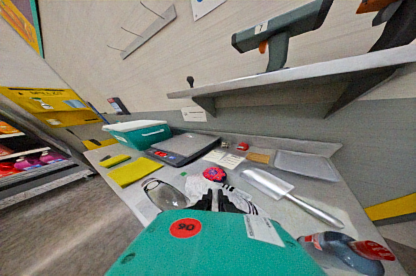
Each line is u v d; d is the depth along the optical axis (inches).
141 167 16.74
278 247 2.12
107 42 24.64
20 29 44.11
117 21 19.77
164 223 2.78
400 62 5.26
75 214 35.50
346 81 11.09
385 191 16.14
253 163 15.86
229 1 11.47
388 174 14.56
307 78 7.31
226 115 21.51
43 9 28.40
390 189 15.63
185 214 3.24
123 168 16.83
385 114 11.25
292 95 14.09
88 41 27.85
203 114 24.42
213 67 16.70
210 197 4.89
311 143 15.63
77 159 50.90
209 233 2.40
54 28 31.78
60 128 67.62
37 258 25.18
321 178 11.34
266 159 15.74
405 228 25.23
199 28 14.32
